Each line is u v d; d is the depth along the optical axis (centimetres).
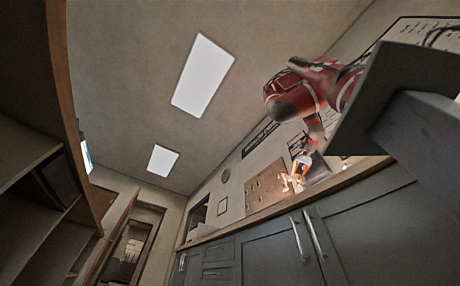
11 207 45.6
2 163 27.0
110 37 163.8
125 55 178.4
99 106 233.6
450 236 20.9
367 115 22.7
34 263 78.6
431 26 69.4
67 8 140.4
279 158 152.1
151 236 477.8
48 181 39.0
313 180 99.5
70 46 169.5
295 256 48.9
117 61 183.6
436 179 13.9
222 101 218.8
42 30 19.9
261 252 62.7
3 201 44.8
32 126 35.4
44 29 19.8
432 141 14.5
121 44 169.4
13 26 18.9
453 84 17.4
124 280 682.6
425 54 15.6
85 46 170.2
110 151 314.5
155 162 325.5
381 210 34.7
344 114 23.2
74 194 57.5
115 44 169.4
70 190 53.2
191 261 117.8
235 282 65.2
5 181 25.7
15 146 30.8
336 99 31.6
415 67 16.9
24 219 46.3
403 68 17.2
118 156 325.2
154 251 301.3
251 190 168.8
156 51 174.8
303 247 47.6
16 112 32.1
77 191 59.1
